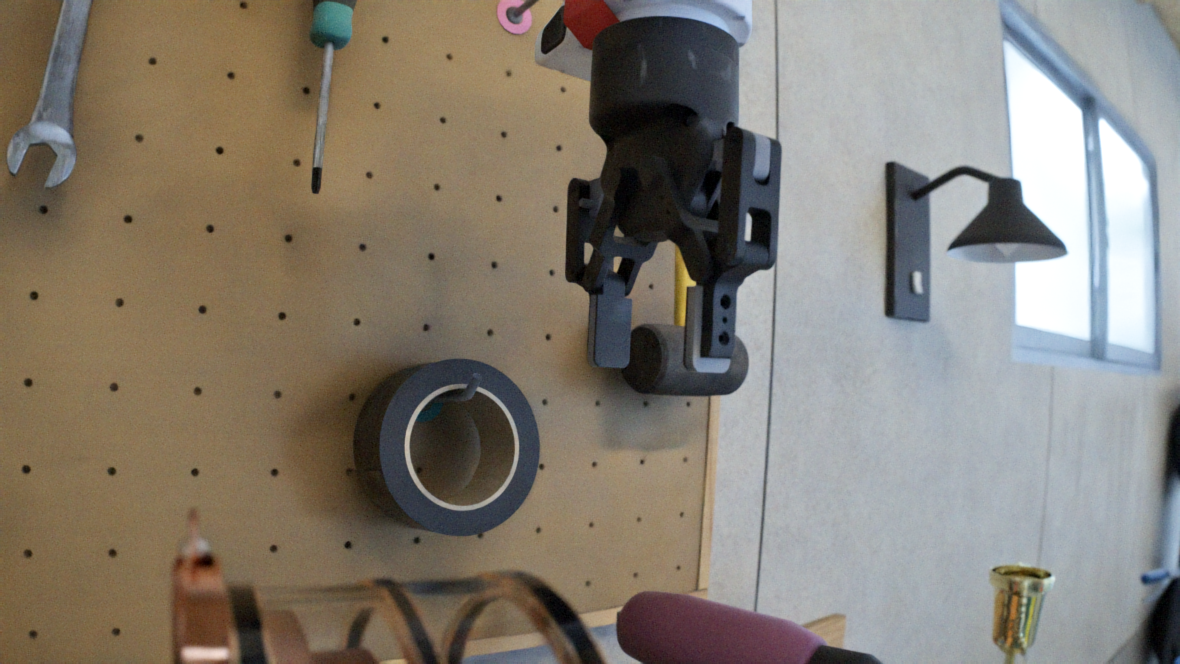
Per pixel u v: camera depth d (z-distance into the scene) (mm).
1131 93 1904
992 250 911
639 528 645
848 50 900
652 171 339
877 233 924
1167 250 2130
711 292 319
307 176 475
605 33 347
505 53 568
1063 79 1579
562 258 599
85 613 382
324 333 483
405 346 518
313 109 477
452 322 540
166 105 418
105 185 397
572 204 410
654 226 351
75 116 384
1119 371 1675
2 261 360
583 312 611
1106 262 1630
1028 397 1251
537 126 586
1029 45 1440
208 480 434
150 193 414
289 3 464
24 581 361
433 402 509
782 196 806
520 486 491
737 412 757
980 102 1149
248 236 452
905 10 1002
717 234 335
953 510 1061
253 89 451
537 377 584
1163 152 2175
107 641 389
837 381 865
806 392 827
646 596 491
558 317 596
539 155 587
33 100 368
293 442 468
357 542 493
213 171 437
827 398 852
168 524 417
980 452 1118
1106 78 1714
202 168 433
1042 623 1356
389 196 511
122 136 402
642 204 358
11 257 363
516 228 574
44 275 375
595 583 616
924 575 1010
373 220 504
